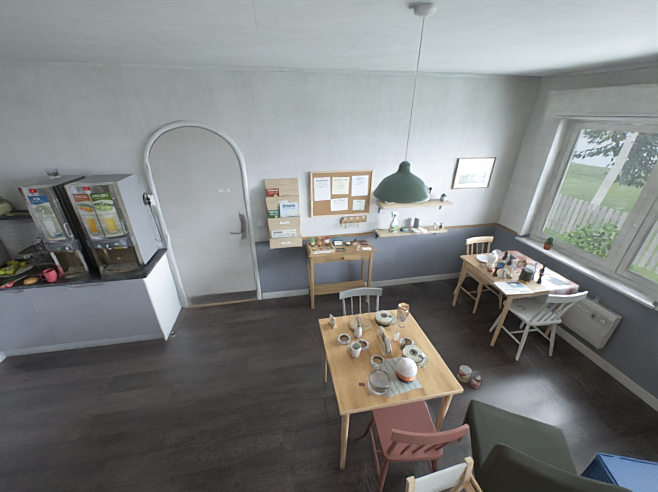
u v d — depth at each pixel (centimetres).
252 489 179.7
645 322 231.2
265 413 225.9
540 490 122.5
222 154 277.6
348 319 223.8
